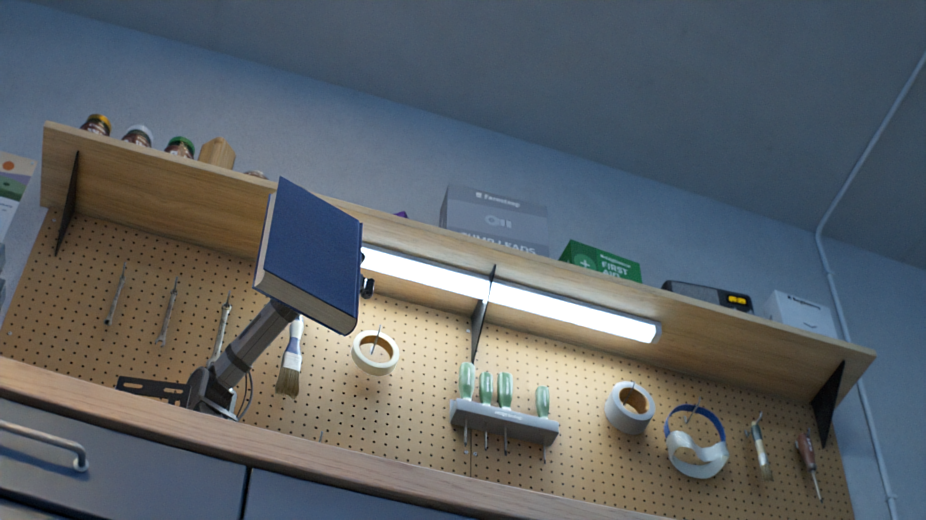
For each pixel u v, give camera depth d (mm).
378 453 2117
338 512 1266
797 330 2498
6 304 2071
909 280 3272
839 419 2684
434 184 2787
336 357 2251
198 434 1255
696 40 2807
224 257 2337
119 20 2805
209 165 2217
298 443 1296
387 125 2893
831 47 2795
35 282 2107
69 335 2050
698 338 2506
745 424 2518
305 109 2826
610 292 2410
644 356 2553
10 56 2587
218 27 2821
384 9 2778
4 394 1206
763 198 3168
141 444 1235
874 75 2847
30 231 2224
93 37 2747
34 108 2487
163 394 1322
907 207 3168
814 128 2983
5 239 2184
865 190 3130
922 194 3130
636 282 2416
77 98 2563
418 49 2859
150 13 2791
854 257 3242
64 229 2205
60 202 2273
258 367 2163
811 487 2442
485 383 2279
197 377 1849
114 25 2812
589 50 2844
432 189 2770
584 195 2971
